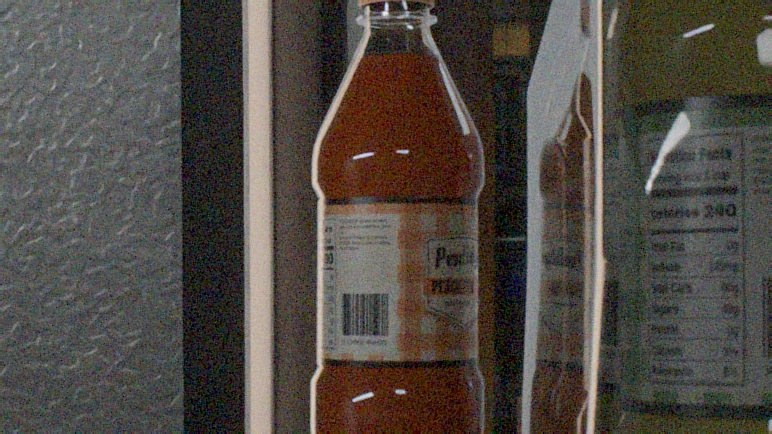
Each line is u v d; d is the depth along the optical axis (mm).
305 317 743
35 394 714
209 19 661
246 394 667
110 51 707
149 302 705
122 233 707
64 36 710
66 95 710
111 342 708
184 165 703
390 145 639
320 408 650
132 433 707
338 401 640
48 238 712
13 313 715
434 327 635
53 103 711
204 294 662
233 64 660
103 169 708
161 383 705
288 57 743
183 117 703
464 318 643
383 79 654
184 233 703
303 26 742
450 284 639
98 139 708
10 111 714
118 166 707
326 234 659
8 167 715
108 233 708
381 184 639
